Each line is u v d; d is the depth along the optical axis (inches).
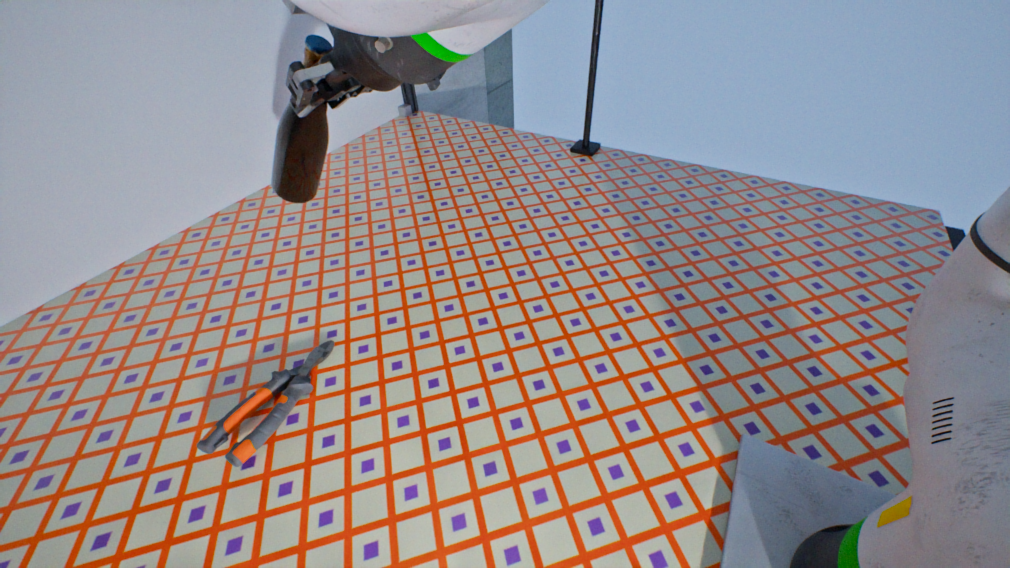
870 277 26.79
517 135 44.41
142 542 16.68
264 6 33.11
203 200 33.57
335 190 36.89
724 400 20.61
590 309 25.40
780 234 30.39
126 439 19.97
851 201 33.32
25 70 23.42
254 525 17.03
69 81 25.04
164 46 28.44
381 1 7.43
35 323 25.84
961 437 10.08
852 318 24.29
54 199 26.04
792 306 25.12
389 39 13.22
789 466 17.77
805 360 22.22
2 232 24.55
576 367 22.30
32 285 26.37
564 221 32.38
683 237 30.45
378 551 16.22
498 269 28.39
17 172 24.34
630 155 40.27
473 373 22.20
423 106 62.05
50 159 25.35
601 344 23.40
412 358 23.04
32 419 20.91
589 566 15.66
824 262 27.99
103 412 21.09
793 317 24.47
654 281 27.08
